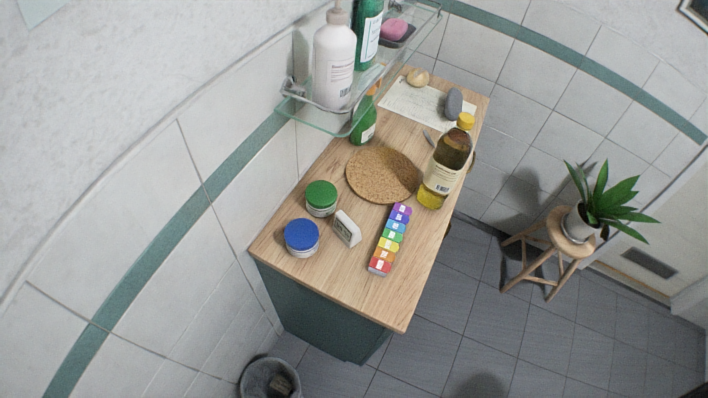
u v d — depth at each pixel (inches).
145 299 16.37
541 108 46.25
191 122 15.13
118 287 13.91
